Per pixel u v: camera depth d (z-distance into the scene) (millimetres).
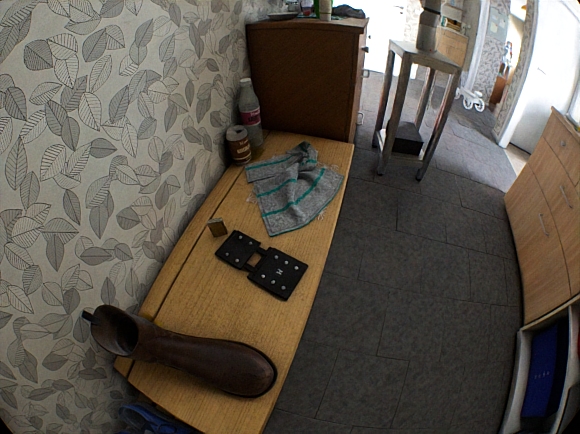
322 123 765
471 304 758
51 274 213
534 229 689
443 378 579
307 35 538
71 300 252
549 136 561
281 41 575
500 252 893
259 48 612
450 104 838
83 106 228
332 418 558
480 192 1180
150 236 459
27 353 120
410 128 1192
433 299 813
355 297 866
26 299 152
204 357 308
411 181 1260
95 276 313
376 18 1992
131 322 322
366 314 816
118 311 272
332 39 526
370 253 988
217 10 420
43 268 197
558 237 477
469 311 740
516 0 1225
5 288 112
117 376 342
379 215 1117
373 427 509
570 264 353
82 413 190
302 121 786
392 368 659
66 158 225
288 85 692
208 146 601
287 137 796
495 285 784
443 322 738
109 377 315
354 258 980
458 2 2090
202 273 488
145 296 461
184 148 509
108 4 171
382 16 1936
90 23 164
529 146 1460
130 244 401
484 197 1151
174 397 303
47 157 189
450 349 653
